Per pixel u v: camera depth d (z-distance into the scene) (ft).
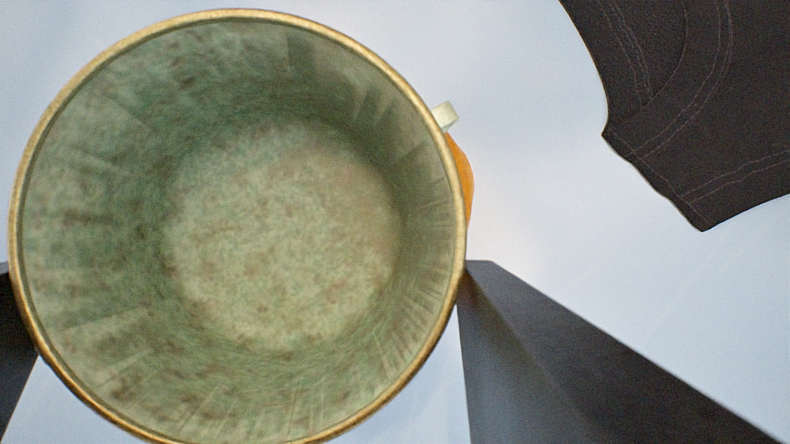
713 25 0.880
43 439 0.878
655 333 0.860
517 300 0.260
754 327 0.856
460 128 0.896
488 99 0.898
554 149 0.888
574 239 0.876
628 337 0.861
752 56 0.874
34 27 0.933
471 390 0.308
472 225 0.883
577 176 0.883
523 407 0.199
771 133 0.864
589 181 0.882
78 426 0.878
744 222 0.869
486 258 0.878
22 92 0.924
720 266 0.865
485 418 0.268
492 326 0.253
